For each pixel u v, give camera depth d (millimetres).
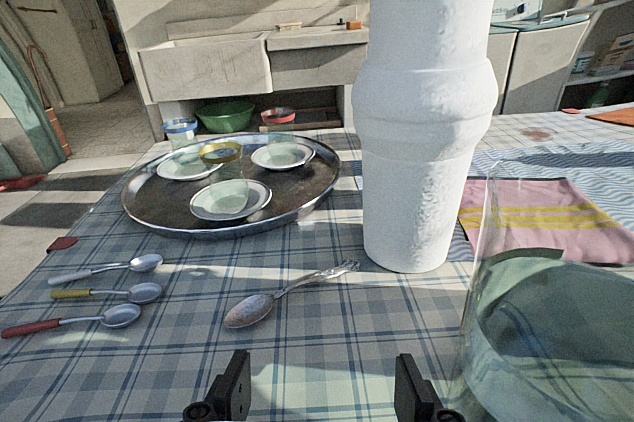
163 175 547
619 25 2166
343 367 261
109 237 441
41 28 4285
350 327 292
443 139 250
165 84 1768
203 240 419
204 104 2342
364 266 355
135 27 2105
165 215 472
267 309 305
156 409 243
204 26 2092
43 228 1927
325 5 2062
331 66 1779
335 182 476
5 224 2001
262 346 283
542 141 593
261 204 445
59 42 4360
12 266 1640
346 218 435
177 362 276
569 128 638
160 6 2046
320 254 377
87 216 493
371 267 353
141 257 386
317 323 298
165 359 279
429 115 239
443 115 238
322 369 261
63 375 272
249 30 2109
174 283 357
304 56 1751
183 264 382
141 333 304
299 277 349
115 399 251
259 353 277
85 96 4735
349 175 540
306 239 403
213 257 388
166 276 367
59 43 4366
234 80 1763
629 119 637
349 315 303
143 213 481
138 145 3016
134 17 2074
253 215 454
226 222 444
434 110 237
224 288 344
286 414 234
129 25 2098
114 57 5197
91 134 3443
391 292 322
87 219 485
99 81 4773
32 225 1966
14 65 2391
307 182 524
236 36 2085
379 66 256
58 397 256
